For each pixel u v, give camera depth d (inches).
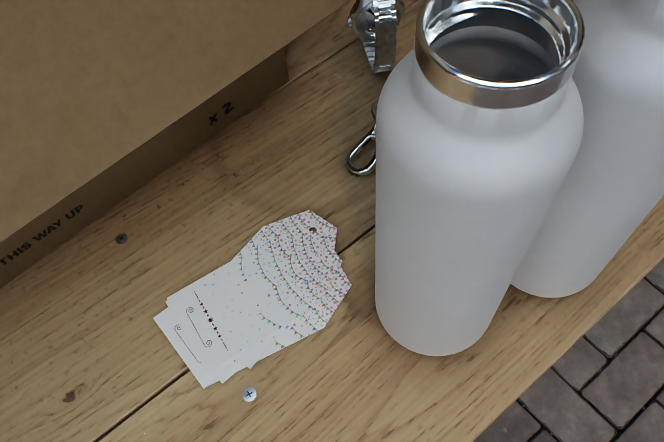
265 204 16.67
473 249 8.95
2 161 10.59
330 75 18.87
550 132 7.44
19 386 14.51
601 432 46.59
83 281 15.81
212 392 14.20
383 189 9.15
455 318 11.63
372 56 18.99
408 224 9.05
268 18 12.39
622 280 15.03
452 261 9.38
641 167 9.55
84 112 11.09
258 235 16.07
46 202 10.81
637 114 8.58
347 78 18.77
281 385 14.20
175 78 11.69
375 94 18.39
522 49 8.40
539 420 47.37
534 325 14.59
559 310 14.74
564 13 7.16
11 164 10.63
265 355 14.52
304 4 12.68
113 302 15.46
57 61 10.96
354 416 13.76
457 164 7.48
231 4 12.13
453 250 9.05
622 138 9.08
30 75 10.79
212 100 16.84
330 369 14.32
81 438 13.84
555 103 7.13
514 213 8.11
